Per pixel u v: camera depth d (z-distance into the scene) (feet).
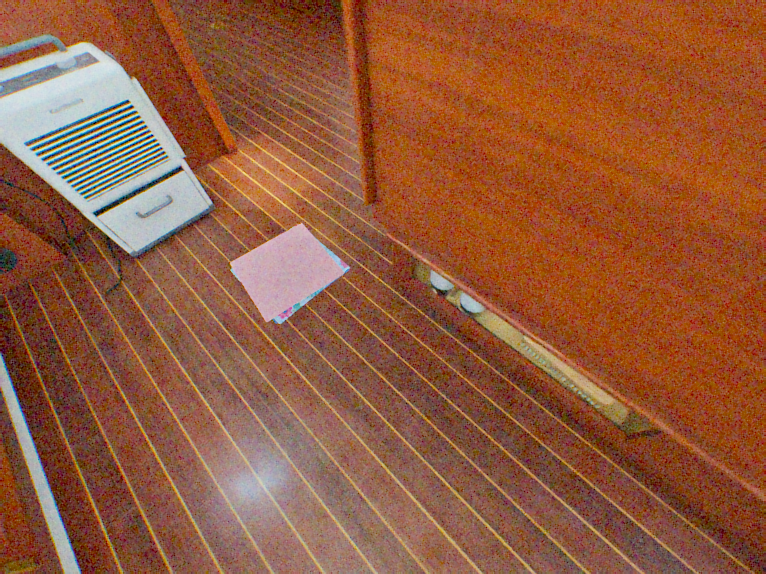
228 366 2.465
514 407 2.219
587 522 1.863
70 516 1.982
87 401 2.364
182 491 2.030
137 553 1.870
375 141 1.408
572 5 0.665
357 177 3.605
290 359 2.475
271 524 1.919
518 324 1.445
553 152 0.886
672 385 1.109
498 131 0.963
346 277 2.870
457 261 1.550
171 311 2.753
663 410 1.214
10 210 2.775
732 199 0.681
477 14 0.801
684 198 0.740
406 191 1.481
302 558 1.827
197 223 3.316
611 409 2.081
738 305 0.803
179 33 2.926
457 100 0.994
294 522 1.919
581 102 0.764
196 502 1.995
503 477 2.000
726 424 1.054
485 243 1.324
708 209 0.722
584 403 2.001
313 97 4.594
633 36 0.630
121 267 3.040
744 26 0.531
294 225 3.243
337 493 1.990
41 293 2.913
